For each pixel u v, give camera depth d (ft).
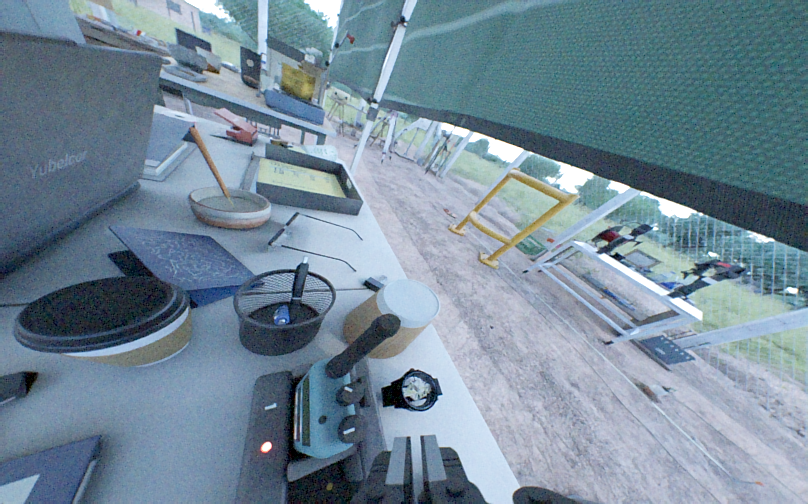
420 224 7.892
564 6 0.908
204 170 1.493
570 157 0.903
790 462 4.812
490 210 14.202
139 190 1.108
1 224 0.539
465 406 0.844
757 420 5.760
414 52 2.057
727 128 0.572
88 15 7.508
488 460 0.724
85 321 0.392
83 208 0.790
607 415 3.857
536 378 3.922
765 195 0.522
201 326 0.719
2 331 0.542
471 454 0.719
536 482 2.565
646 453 3.513
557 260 8.075
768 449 4.890
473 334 4.224
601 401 4.084
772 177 0.517
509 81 1.124
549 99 0.970
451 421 0.779
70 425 0.470
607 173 0.794
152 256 0.707
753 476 4.022
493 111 1.218
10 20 4.204
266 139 2.543
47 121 0.518
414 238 6.731
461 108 1.440
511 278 7.104
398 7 2.605
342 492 0.512
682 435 4.182
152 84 0.802
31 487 0.379
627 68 0.741
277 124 4.593
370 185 9.351
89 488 0.421
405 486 0.186
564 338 5.378
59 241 0.763
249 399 0.617
